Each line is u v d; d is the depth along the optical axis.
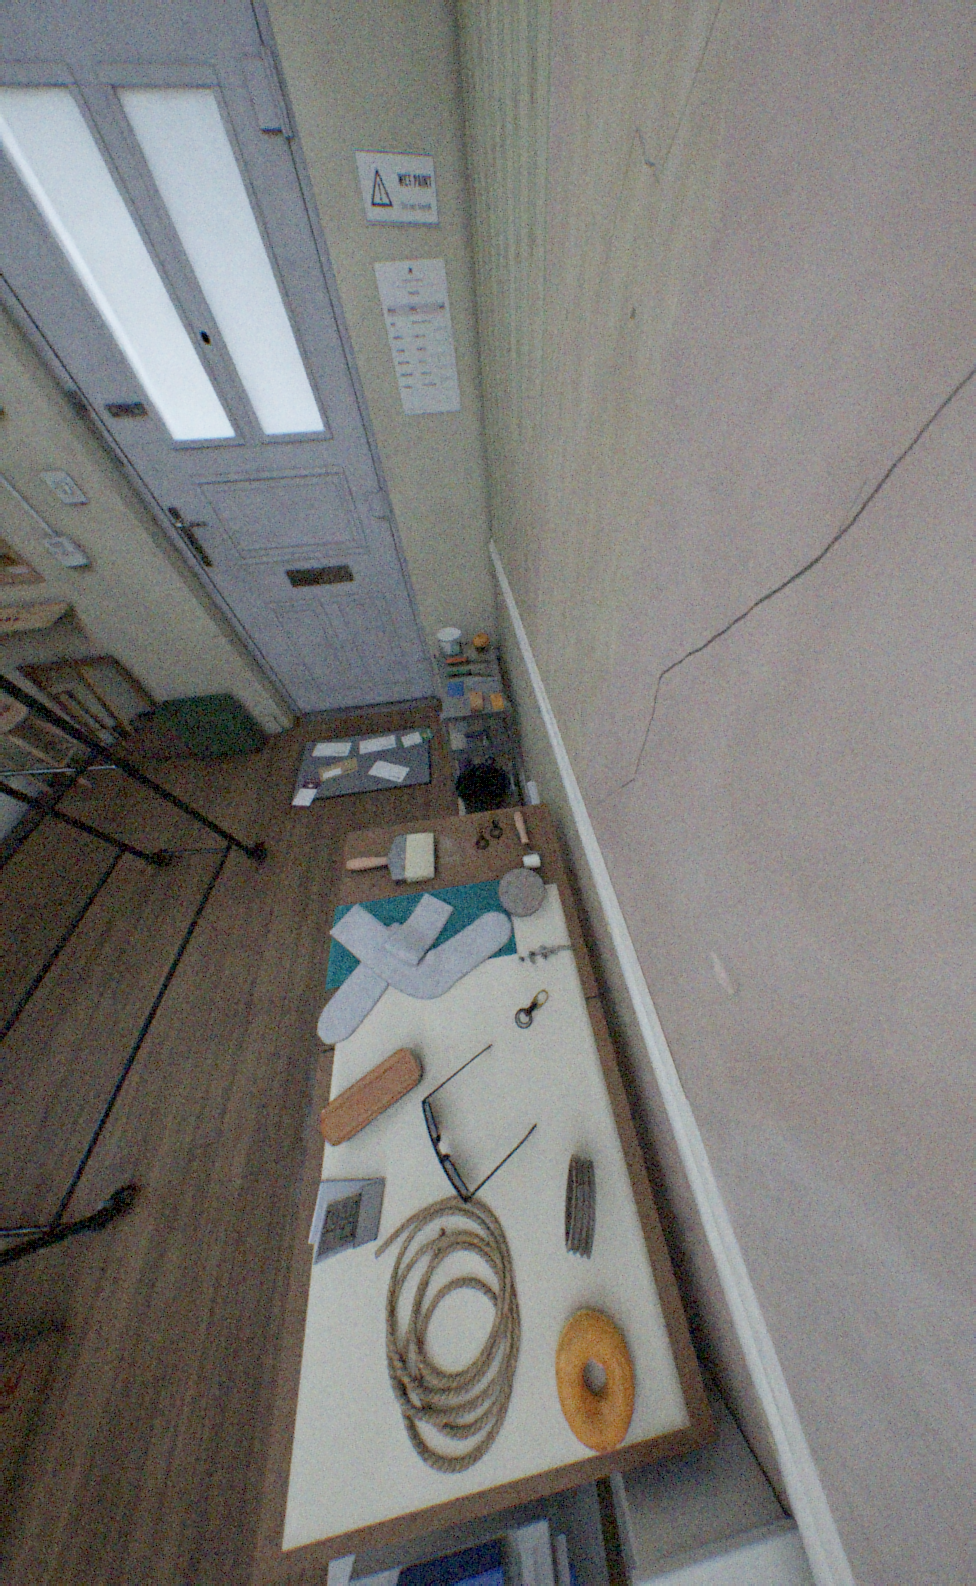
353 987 0.713
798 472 0.195
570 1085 0.624
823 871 0.218
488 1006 0.697
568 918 0.794
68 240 0.979
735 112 0.199
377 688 2.270
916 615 0.154
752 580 0.237
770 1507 0.379
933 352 0.137
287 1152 1.121
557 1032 0.670
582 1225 0.465
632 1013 0.641
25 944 1.515
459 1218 0.535
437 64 0.821
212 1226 1.033
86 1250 1.012
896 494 0.155
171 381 1.195
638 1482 0.422
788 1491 0.327
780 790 0.240
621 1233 0.524
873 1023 0.201
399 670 2.193
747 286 0.208
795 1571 0.339
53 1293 0.969
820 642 0.198
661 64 0.246
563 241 0.438
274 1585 0.740
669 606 0.335
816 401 0.181
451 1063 0.646
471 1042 0.664
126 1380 0.887
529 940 0.768
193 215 0.980
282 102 0.874
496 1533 0.516
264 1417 0.852
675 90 0.238
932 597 0.148
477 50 0.675
